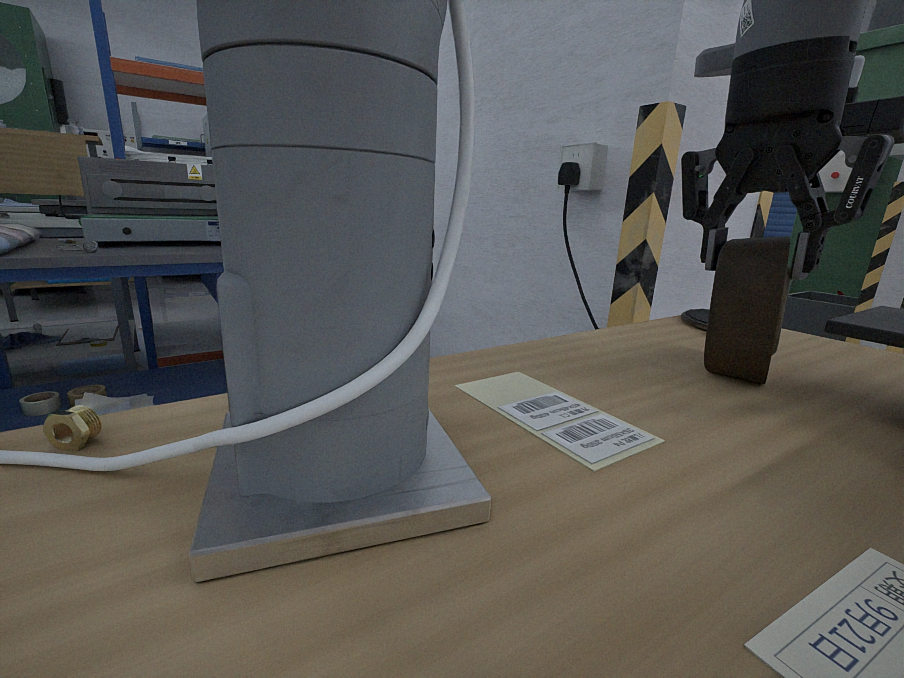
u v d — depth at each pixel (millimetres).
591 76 870
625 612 162
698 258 935
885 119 347
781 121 340
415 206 178
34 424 1470
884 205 2830
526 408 320
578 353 454
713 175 885
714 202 391
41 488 217
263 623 152
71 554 178
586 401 340
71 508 204
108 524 195
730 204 399
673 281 907
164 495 215
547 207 1007
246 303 171
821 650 149
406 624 154
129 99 4622
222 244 180
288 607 159
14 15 3527
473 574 176
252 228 163
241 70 148
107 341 2253
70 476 227
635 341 504
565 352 455
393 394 191
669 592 171
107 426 277
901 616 163
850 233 2984
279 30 141
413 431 207
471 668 140
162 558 178
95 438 263
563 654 146
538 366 412
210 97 161
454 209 198
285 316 169
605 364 424
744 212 988
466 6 1151
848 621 160
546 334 1060
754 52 325
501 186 1126
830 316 2375
